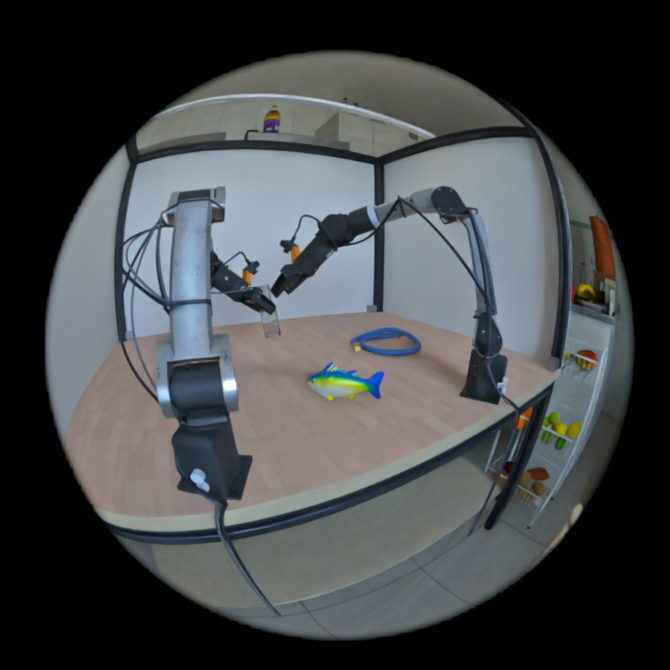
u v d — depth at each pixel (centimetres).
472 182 88.6
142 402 49.8
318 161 119.4
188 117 132.1
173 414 27.5
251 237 116.2
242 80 114.5
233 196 106.9
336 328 115.4
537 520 84.2
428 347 91.4
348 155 121.3
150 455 34.2
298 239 126.6
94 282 62.4
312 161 118.1
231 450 32.0
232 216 109.5
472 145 81.5
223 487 28.8
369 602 63.4
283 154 110.7
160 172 85.9
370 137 167.0
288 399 56.2
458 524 75.1
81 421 36.4
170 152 81.6
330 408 53.1
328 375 54.7
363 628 48.2
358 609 60.0
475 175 86.2
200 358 32.5
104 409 43.8
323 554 67.5
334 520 81.9
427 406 53.3
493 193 81.9
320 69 117.0
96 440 33.0
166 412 26.9
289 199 119.1
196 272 30.5
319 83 143.6
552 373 66.5
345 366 74.5
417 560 82.4
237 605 41.5
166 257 100.3
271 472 35.1
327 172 123.3
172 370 28.2
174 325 28.9
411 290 132.1
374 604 62.1
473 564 73.2
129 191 78.8
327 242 63.3
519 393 56.3
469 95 122.2
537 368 71.0
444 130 219.3
